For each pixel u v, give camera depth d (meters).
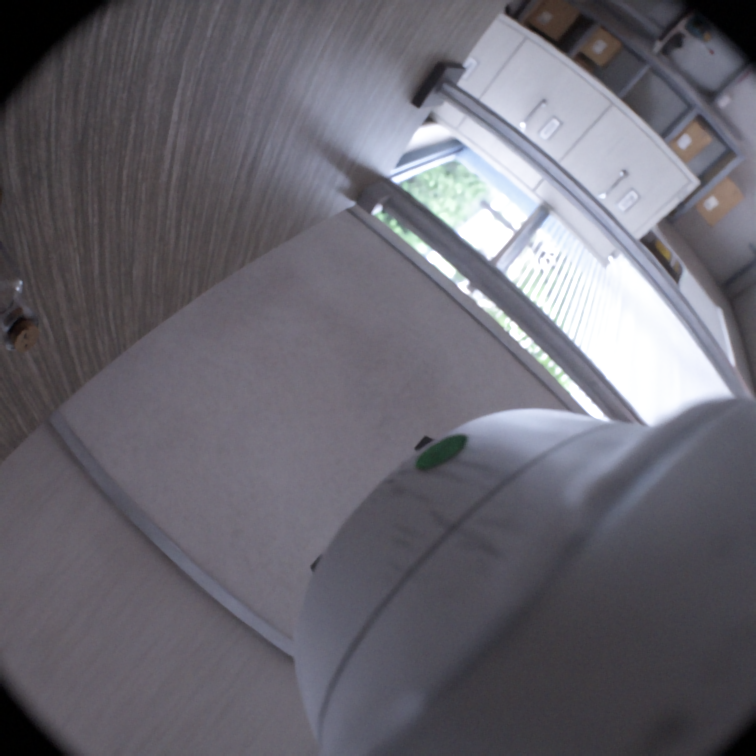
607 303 1.175
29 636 0.269
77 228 0.167
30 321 0.112
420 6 0.230
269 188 0.316
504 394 0.740
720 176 1.977
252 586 0.417
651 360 1.154
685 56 1.817
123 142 0.152
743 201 2.260
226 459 0.471
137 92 0.133
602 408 0.549
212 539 0.421
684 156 2.105
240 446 0.486
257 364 0.546
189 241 0.278
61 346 0.218
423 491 0.058
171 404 0.466
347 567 0.057
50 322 0.194
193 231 0.272
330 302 0.653
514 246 1.009
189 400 0.480
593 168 1.080
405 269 0.774
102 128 0.133
